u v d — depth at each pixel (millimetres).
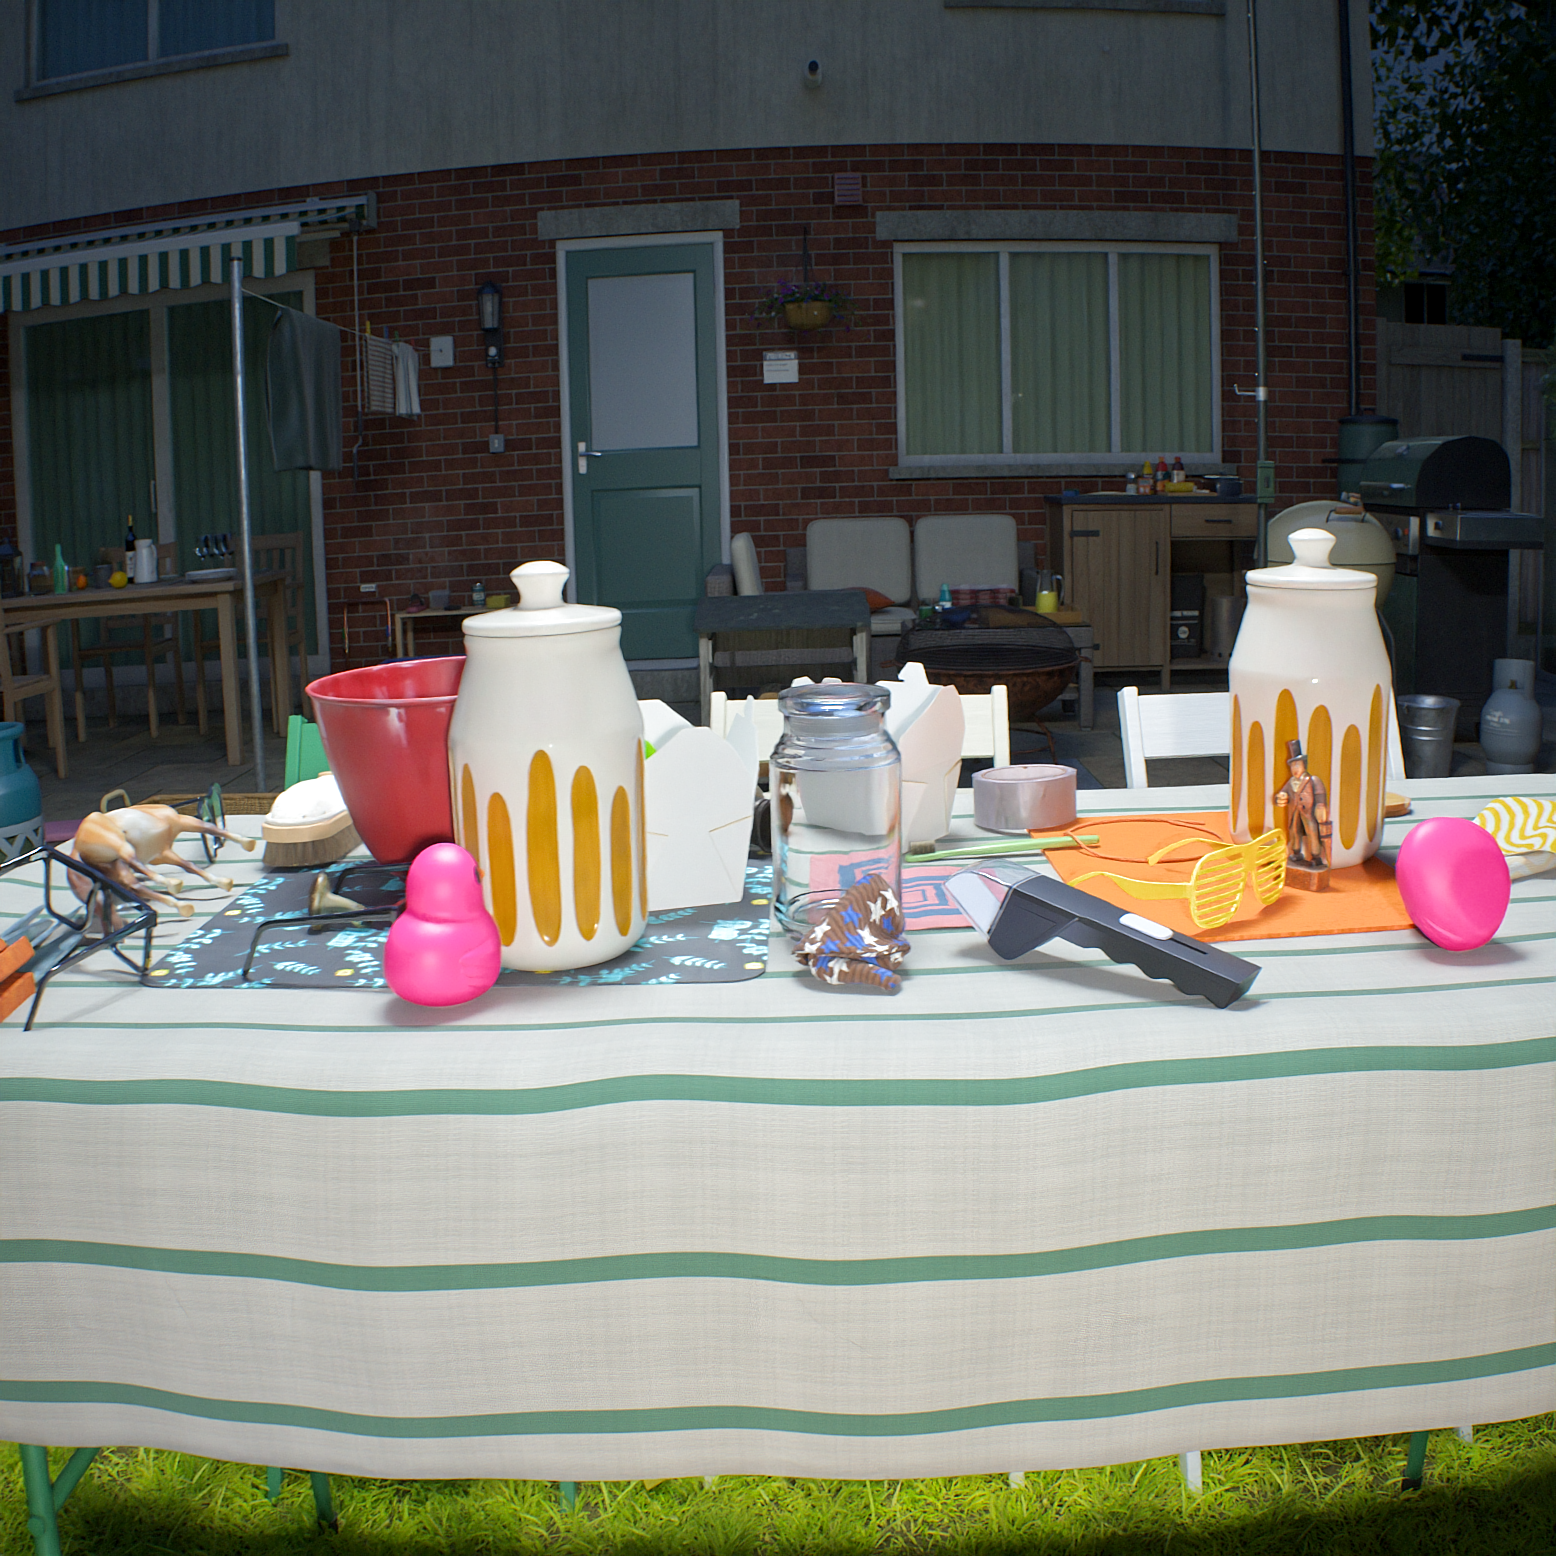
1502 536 5615
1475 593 6009
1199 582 8109
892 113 8004
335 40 7966
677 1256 854
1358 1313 859
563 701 1013
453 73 7995
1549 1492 1592
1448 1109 846
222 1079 869
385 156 8072
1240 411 8237
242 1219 860
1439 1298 859
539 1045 897
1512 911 1077
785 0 7911
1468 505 5952
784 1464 876
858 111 8005
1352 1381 866
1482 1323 862
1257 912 1102
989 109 7989
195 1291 867
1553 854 1175
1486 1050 849
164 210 8136
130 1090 865
